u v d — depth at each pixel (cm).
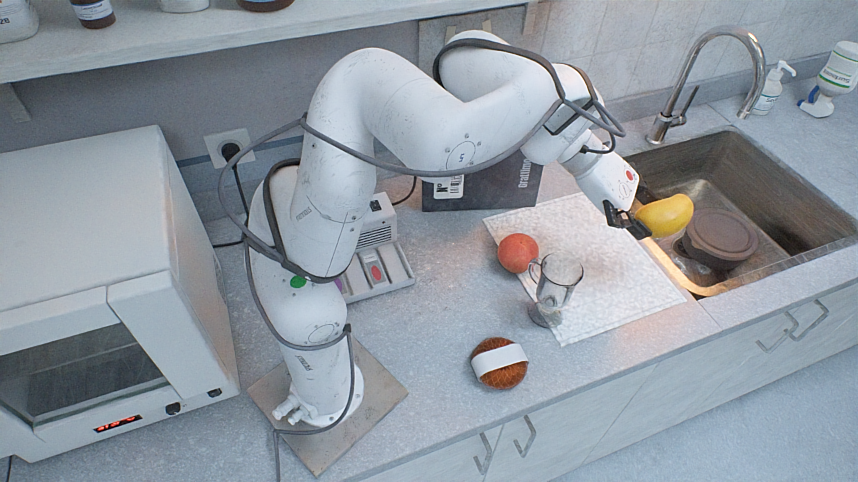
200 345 69.7
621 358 95.6
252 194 114.1
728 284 107.7
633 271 108.9
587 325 99.6
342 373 77.7
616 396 113.7
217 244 110.0
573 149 86.4
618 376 96.0
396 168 47.2
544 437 115.7
